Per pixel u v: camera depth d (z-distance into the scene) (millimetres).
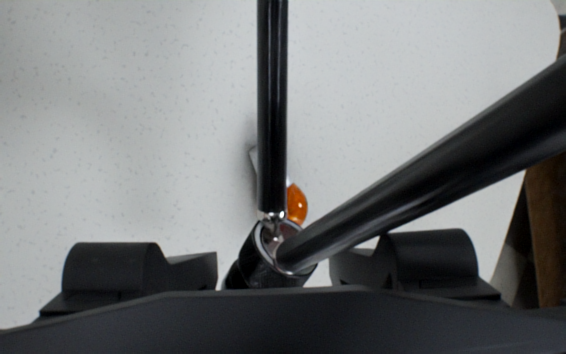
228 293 72
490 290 102
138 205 230
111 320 71
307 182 285
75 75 205
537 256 1664
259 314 72
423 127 335
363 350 73
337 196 299
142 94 224
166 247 241
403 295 73
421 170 83
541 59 417
